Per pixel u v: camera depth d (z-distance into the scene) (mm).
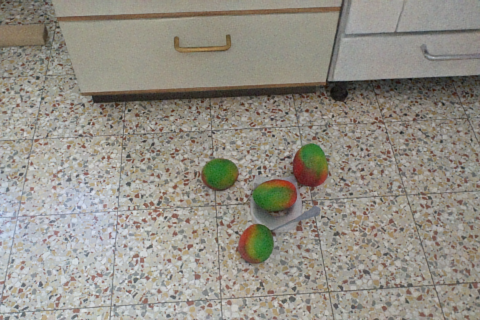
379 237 1059
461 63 1128
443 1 982
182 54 1066
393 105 1271
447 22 1024
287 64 1110
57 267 1012
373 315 964
